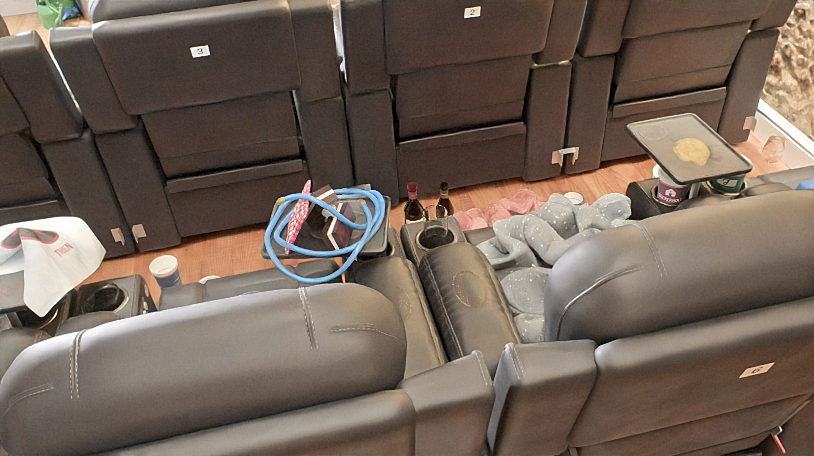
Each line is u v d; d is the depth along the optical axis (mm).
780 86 2987
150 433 973
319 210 1675
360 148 2638
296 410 1006
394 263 1692
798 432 1593
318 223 1771
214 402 977
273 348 993
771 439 1616
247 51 2196
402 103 2539
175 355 978
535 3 2311
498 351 1492
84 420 954
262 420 995
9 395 975
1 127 2205
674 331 1082
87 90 2195
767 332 1084
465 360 1081
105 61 2113
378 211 1769
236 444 971
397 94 2516
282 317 1012
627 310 1077
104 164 2451
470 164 2821
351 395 1024
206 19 2080
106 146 2401
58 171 2418
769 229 1111
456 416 1072
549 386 1072
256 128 2464
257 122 2443
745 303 1103
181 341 986
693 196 1892
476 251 1729
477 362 1078
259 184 2653
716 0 2488
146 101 2256
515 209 2794
